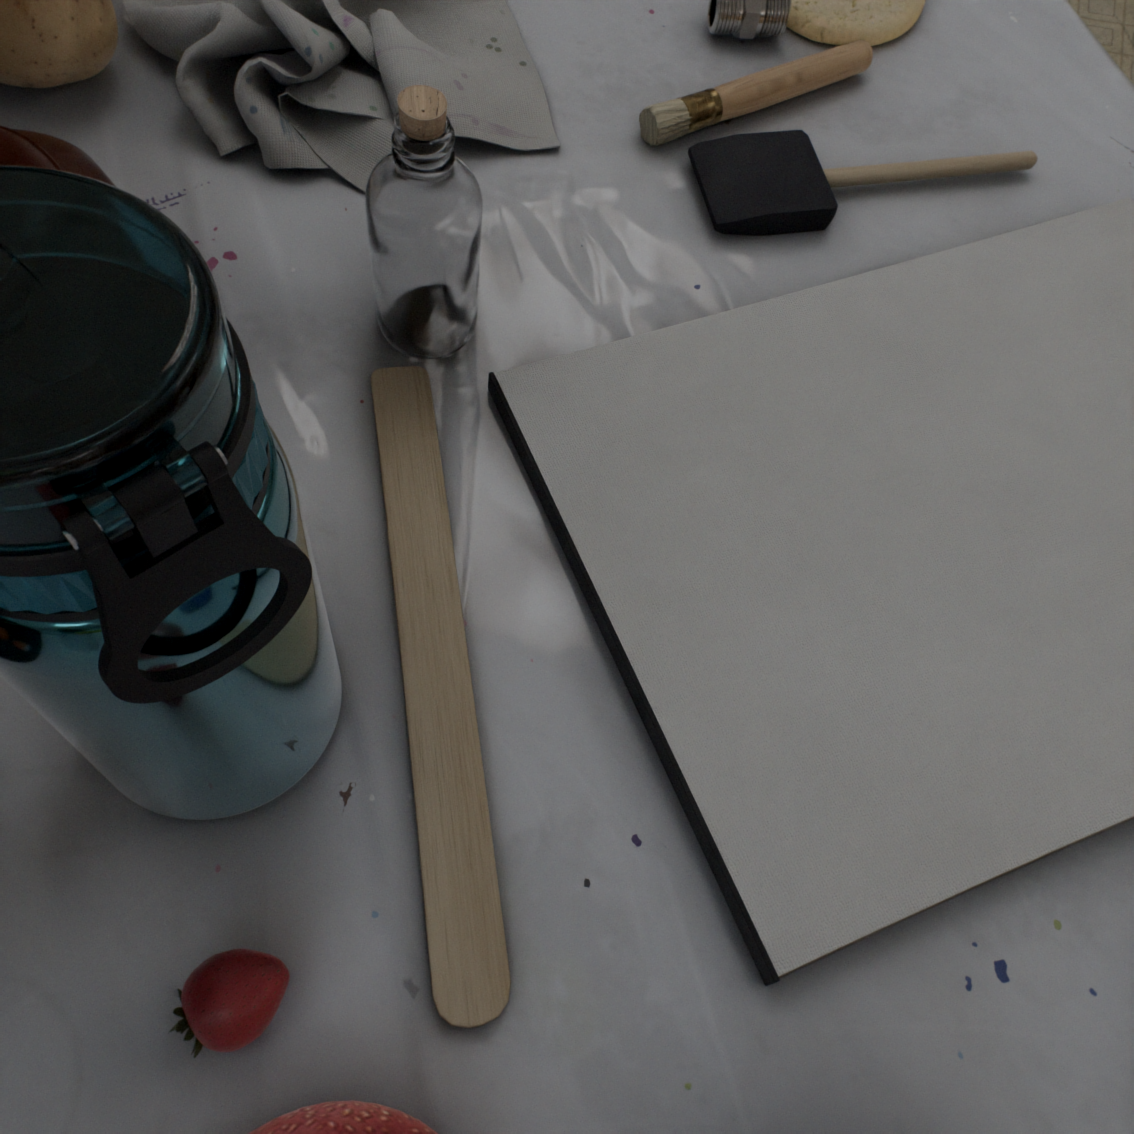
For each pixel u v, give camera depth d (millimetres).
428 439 373
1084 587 368
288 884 300
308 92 435
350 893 301
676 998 297
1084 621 361
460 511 366
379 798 314
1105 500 387
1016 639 354
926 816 321
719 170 450
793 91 482
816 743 328
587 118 471
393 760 320
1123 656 356
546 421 376
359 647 337
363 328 400
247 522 179
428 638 335
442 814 309
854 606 353
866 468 382
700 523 362
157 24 442
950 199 472
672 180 459
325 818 310
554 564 360
